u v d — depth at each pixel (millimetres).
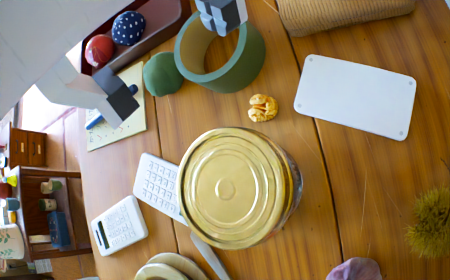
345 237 260
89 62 459
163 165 369
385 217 243
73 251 1334
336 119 270
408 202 233
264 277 296
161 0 421
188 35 333
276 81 318
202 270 324
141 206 394
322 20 269
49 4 60
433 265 207
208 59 366
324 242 270
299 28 283
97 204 445
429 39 234
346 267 228
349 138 272
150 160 381
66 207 1424
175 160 373
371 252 244
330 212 272
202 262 336
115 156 432
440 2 226
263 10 336
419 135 235
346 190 267
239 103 337
